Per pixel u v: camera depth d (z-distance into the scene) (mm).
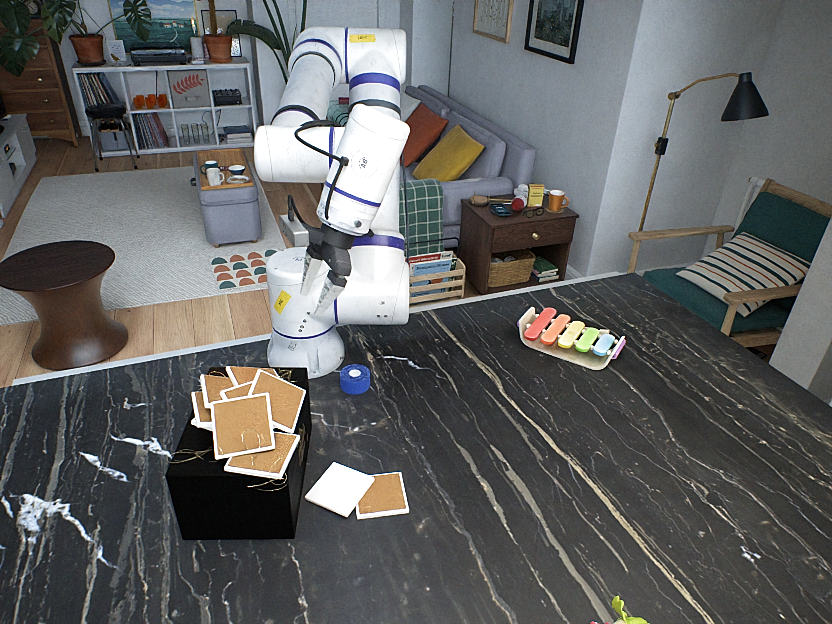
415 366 1551
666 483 1237
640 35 2786
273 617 970
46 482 1192
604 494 1207
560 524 1141
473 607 994
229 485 1014
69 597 989
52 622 952
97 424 1336
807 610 1007
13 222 4215
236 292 3476
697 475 1258
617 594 1021
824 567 1078
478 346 1636
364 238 1414
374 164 947
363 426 1355
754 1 2898
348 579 1031
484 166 3543
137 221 4265
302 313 1413
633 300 1873
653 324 1757
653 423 1391
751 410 1441
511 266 3264
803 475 1266
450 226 3446
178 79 5348
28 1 5147
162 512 1139
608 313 1803
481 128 3642
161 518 1127
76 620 956
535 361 1585
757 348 3143
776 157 3113
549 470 1258
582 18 3127
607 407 1435
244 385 1098
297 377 1227
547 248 3481
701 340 1693
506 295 1883
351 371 1468
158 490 1183
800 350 2488
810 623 987
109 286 3482
